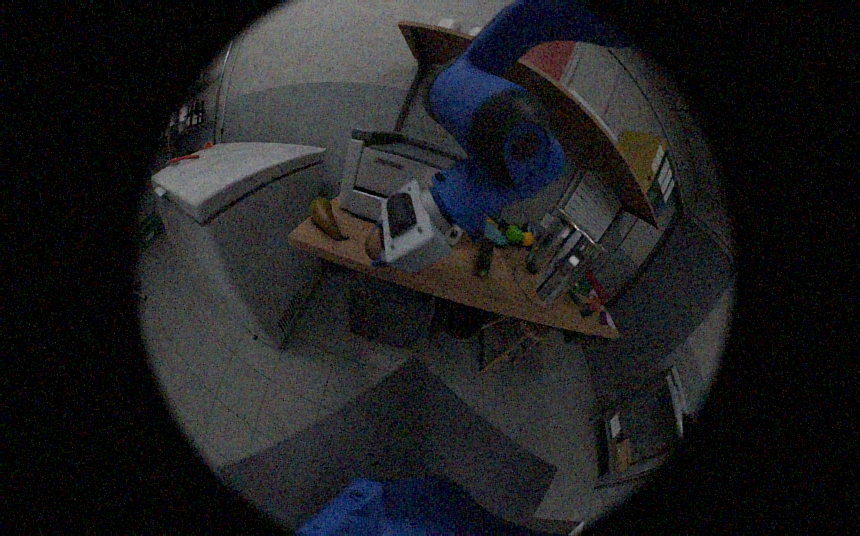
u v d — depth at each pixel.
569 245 0.361
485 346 1.210
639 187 0.357
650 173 0.298
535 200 0.799
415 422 0.155
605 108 0.366
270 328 0.543
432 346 1.074
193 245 0.198
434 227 0.222
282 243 0.548
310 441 0.091
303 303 0.916
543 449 0.630
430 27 0.172
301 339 0.763
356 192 0.399
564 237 0.370
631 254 1.510
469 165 0.190
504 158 0.124
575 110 0.301
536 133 0.104
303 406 0.520
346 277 1.203
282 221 0.506
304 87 0.420
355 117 0.584
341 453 0.097
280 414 0.423
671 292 0.598
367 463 0.098
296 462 0.063
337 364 0.767
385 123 0.615
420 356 0.995
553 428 0.768
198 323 0.367
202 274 0.301
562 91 0.252
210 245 0.197
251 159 0.318
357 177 0.392
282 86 0.370
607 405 0.909
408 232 0.225
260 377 0.488
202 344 0.328
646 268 0.986
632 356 0.853
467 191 0.194
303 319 0.848
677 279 0.543
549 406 0.921
